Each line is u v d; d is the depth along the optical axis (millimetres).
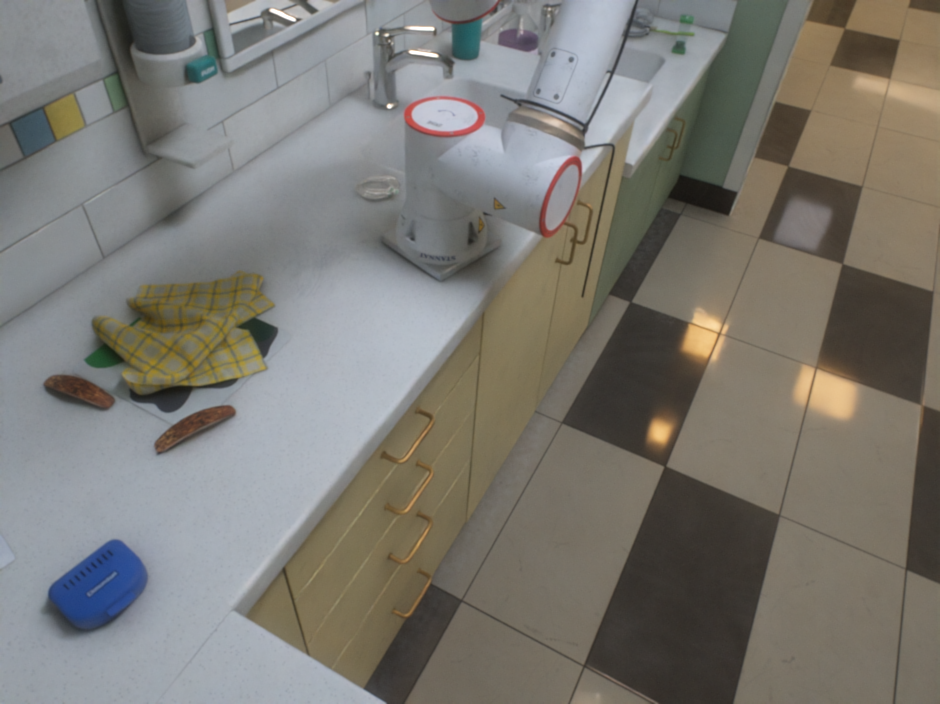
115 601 701
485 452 1571
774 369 2208
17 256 976
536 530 1776
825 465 1954
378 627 1318
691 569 1718
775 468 1941
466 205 1064
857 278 2547
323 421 900
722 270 2549
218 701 663
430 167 1006
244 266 1111
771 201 2881
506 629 1596
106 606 695
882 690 1537
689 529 1796
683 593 1674
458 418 1281
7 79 769
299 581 907
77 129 986
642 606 1648
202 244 1145
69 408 899
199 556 764
